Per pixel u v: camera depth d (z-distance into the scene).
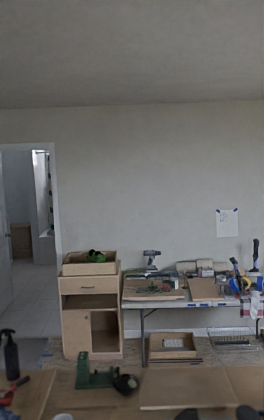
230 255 3.808
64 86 2.269
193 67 1.803
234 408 1.701
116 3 0.918
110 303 3.547
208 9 0.986
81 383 1.880
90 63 1.621
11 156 6.924
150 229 3.783
